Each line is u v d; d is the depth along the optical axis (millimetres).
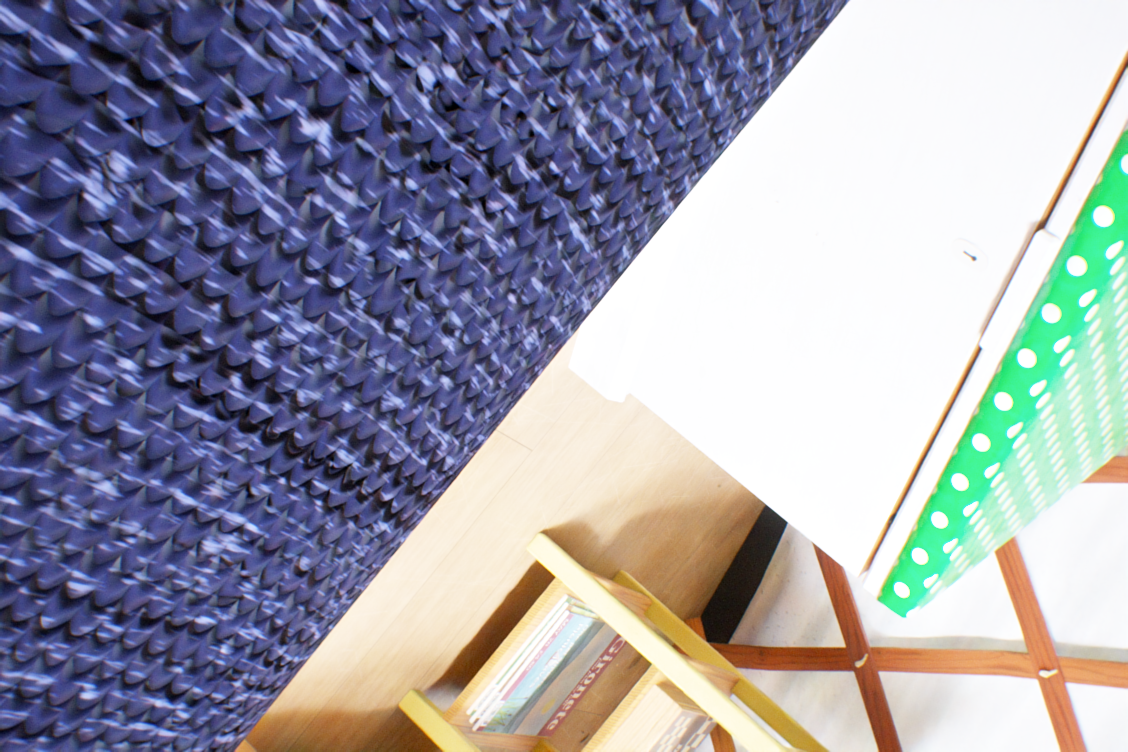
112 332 381
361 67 388
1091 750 2614
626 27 459
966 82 1533
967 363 1647
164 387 407
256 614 508
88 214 352
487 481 2063
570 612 2287
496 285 492
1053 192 1515
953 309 1633
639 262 1884
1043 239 1519
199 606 481
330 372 457
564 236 504
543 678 2365
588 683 2521
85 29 321
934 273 1633
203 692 514
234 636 507
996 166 1543
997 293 1592
